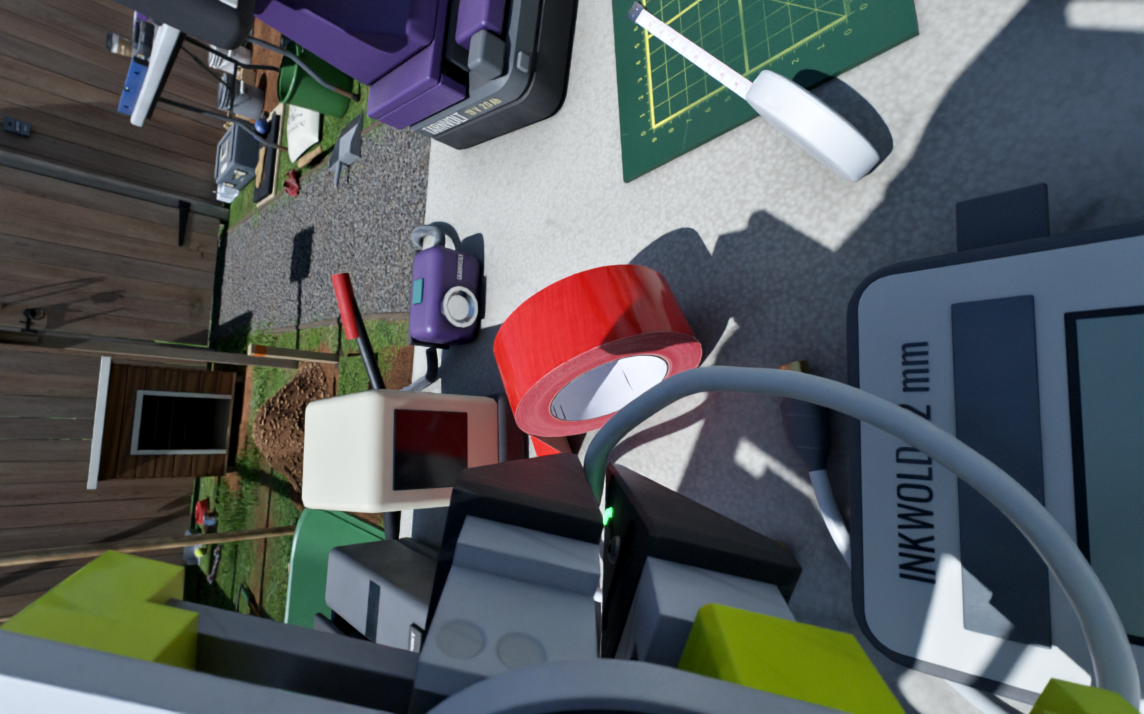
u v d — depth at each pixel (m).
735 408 0.231
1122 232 0.119
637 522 0.102
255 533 2.129
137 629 0.073
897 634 0.142
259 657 0.080
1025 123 0.168
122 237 3.804
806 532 0.205
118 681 0.059
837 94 0.211
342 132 2.623
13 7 3.499
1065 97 0.162
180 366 4.123
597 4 0.314
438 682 0.066
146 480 3.985
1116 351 0.117
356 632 0.355
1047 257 0.127
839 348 0.202
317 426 0.296
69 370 3.693
